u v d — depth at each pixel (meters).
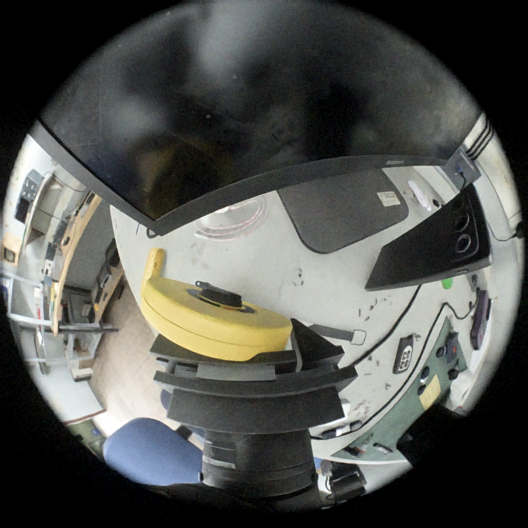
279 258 0.189
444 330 0.105
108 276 0.809
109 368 0.781
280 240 0.196
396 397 0.093
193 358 0.060
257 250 0.196
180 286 0.111
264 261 0.190
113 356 0.837
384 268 0.138
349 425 0.094
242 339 0.061
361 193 0.191
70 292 0.597
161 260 0.205
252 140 0.063
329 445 0.081
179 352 0.062
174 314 0.057
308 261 0.184
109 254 0.790
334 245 0.173
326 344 0.087
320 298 0.169
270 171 0.088
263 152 0.072
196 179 0.074
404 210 0.175
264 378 0.053
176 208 0.088
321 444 0.085
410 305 0.139
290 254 0.189
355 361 0.134
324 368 0.057
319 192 0.198
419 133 0.055
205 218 0.221
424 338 0.118
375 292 0.160
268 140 0.065
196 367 0.063
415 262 0.084
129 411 0.575
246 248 0.198
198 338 0.055
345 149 0.080
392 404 0.089
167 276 0.199
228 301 0.104
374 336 0.142
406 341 0.119
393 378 0.111
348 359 0.139
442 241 0.056
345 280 0.171
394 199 0.182
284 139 0.067
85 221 0.348
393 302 0.151
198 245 0.208
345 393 0.121
